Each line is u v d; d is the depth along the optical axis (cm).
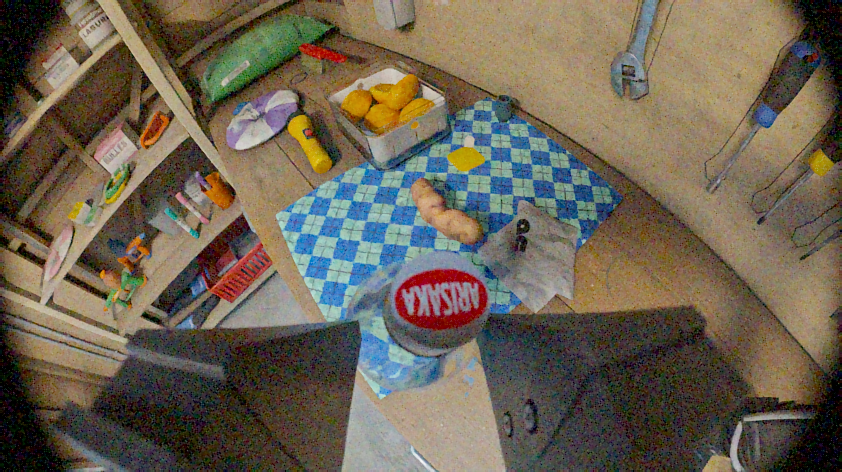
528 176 47.1
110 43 34.4
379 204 47.4
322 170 52.1
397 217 45.8
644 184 43.0
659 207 41.9
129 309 80.0
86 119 55.0
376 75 56.2
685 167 33.9
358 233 45.2
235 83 71.5
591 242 40.6
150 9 52.7
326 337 7.9
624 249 39.5
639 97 34.0
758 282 29.0
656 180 40.3
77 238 53.1
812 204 16.9
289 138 60.1
